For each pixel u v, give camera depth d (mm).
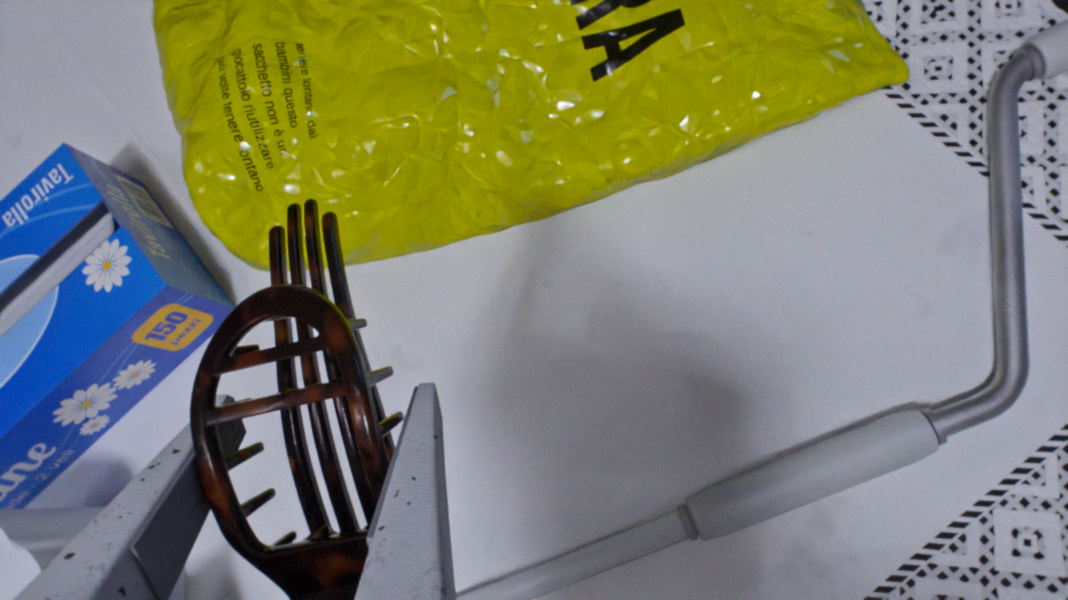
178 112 471
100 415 490
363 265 494
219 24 474
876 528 402
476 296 474
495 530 443
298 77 443
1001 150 409
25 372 447
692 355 439
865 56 421
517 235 476
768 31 426
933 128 437
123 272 447
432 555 139
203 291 478
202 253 521
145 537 154
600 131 442
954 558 392
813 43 422
